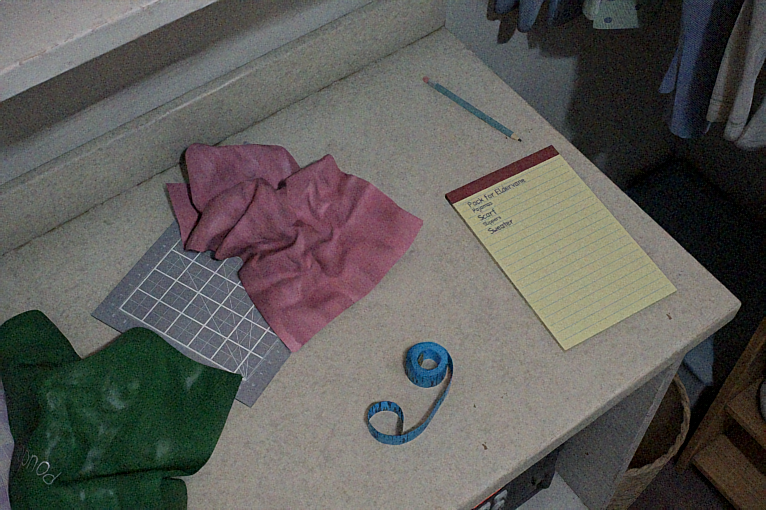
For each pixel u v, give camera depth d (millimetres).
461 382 896
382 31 1082
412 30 1112
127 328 920
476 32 1217
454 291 949
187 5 541
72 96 903
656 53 1549
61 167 933
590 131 1597
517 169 1022
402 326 927
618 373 902
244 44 990
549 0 1266
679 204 1779
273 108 1060
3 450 856
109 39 524
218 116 1017
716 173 1813
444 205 1004
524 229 981
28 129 898
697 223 1756
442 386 894
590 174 1028
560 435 871
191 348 909
